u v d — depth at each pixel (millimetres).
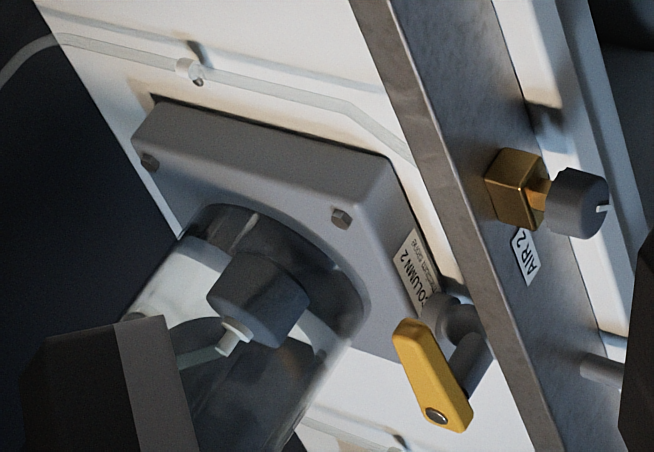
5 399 848
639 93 1020
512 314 672
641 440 107
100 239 878
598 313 738
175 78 780
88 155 854
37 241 838
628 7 1033
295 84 722
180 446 86
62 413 89
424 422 951
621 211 728
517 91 628
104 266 886
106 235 881
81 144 847
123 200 885
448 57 580
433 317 777
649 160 998
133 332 94
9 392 849
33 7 796
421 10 558
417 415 948
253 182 752
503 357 707
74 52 816
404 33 554
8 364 843
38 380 92
